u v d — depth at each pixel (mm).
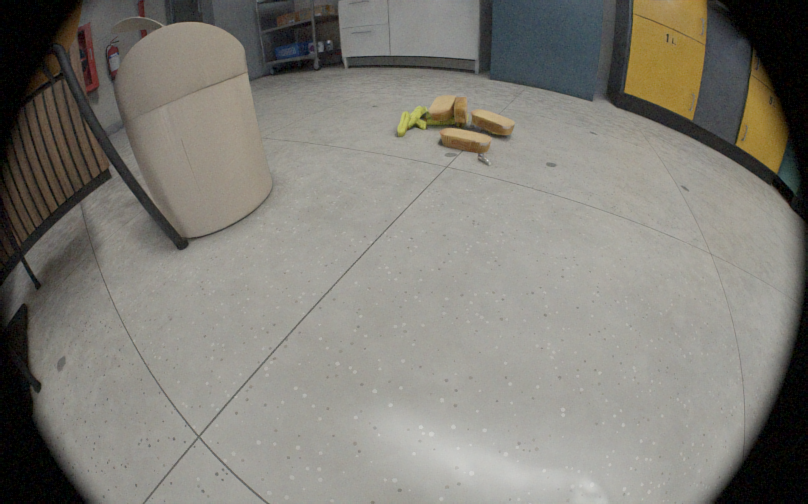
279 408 238
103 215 560
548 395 237
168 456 177
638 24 875
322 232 439
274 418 229
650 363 238
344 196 515
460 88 1258
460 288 348
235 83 369
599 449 184
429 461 202
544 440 203
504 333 296
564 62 1238
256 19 2095
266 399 244
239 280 367
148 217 517
